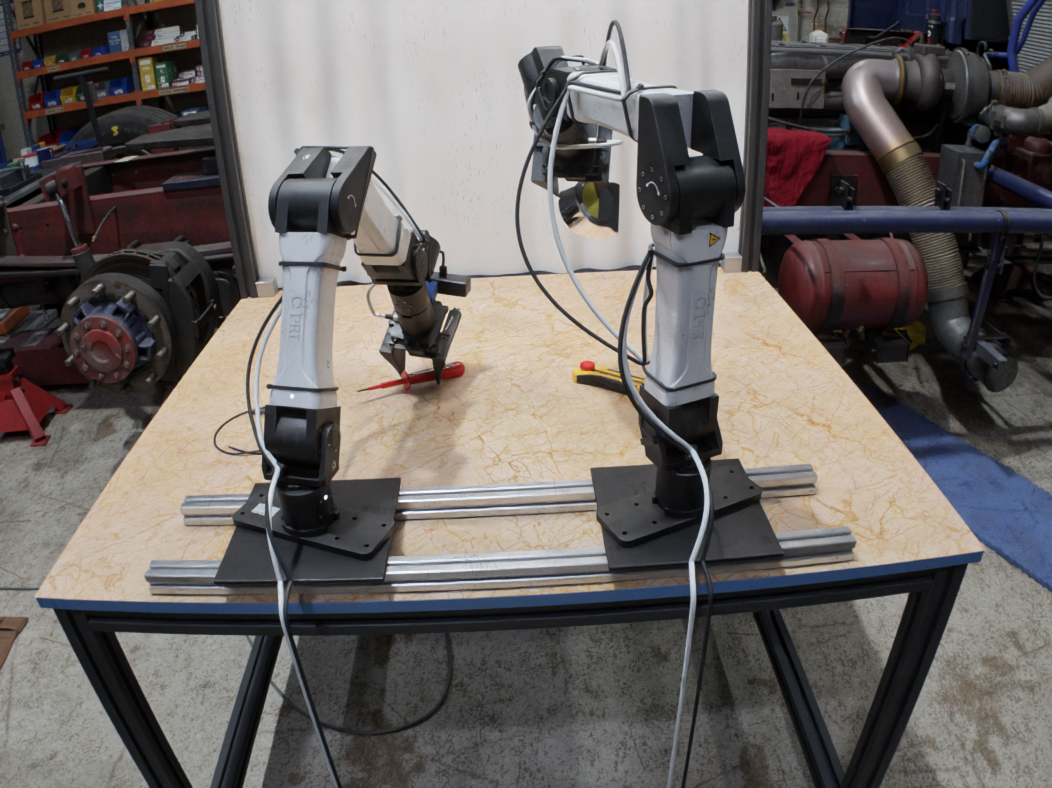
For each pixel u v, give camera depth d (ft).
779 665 4.949
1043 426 8.618
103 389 10.668
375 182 3.523
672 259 2.554
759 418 3.846
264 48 5.065
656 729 5.383
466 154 5.462
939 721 5.130
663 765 5.094
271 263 5.765
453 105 5.298
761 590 2.899
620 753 5.214
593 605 2.898
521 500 3.215
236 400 4.259
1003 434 8.535
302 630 2.926
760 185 5.407
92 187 10.316
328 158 3.062
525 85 3.284
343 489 3.254
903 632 3.196
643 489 3.167
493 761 5.206
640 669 5.915
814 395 4.024
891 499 3.184
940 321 8.103
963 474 7.810
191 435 3.933
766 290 5.371
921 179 7.873
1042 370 9.902
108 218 8.461
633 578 2.851
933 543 2.903
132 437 9.415
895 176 8.027
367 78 5.199
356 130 5.332
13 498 8.217
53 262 8.364
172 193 8.377
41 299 9.278
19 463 8.908
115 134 14.208
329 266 2.835
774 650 5.061
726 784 4.903
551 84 2.970
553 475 3.498
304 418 2.842
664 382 2.770
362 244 3.383
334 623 2.927
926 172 7.902
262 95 5.204
